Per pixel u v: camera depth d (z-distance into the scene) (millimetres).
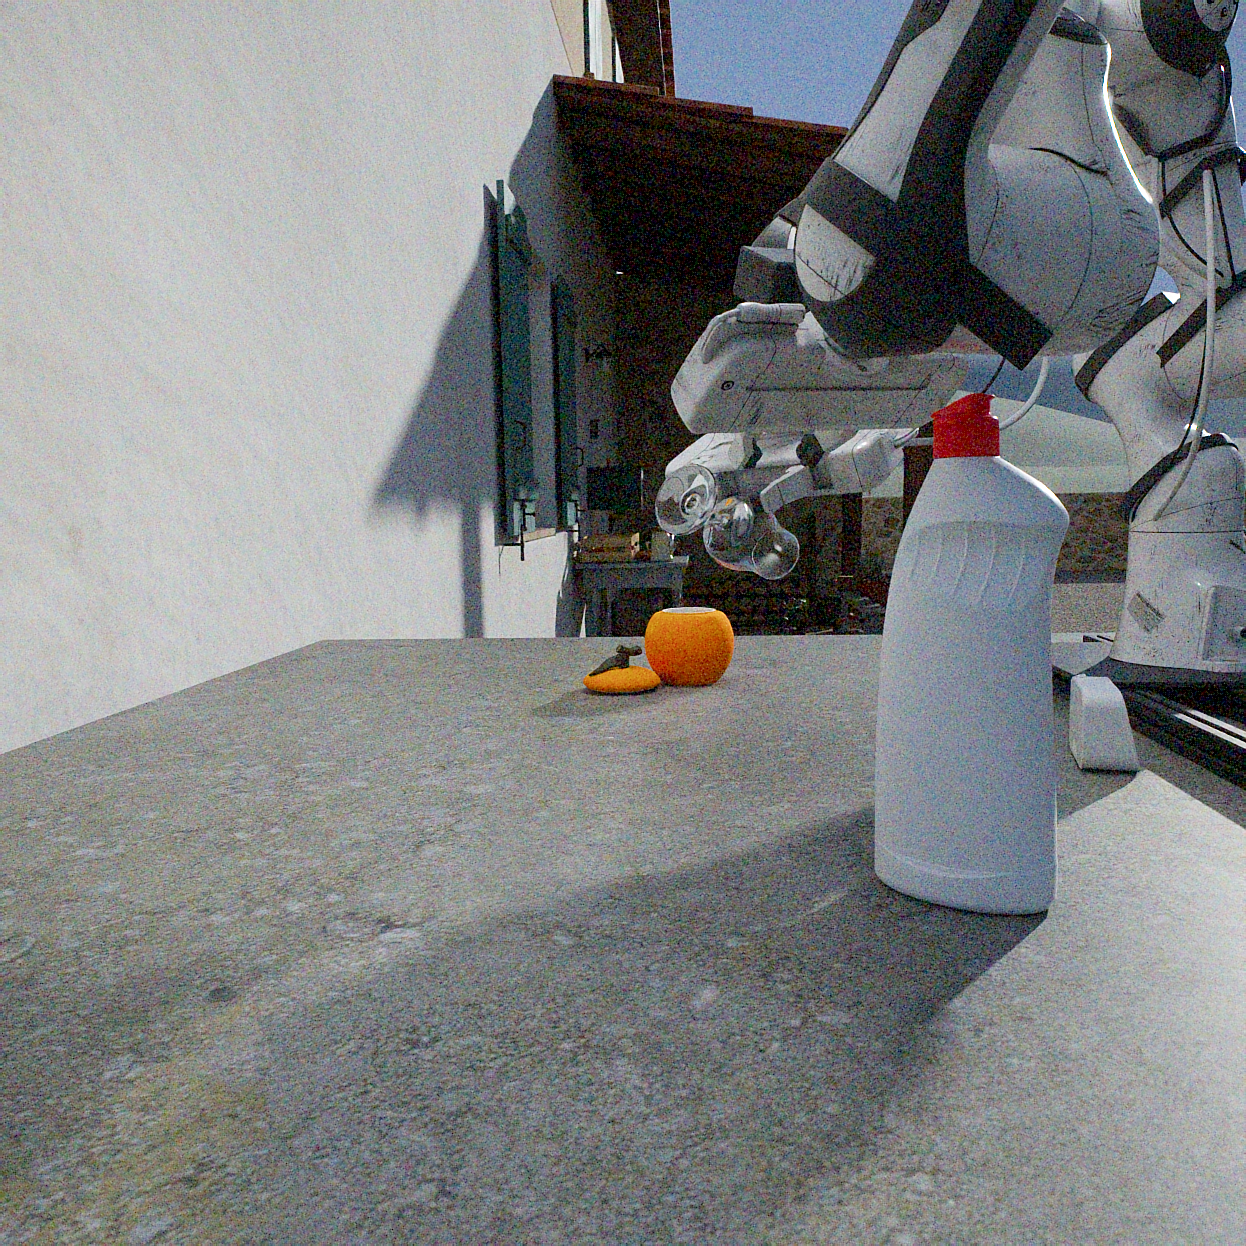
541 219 4978
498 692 1256
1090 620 9142
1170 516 1115
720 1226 323
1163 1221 322
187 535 1513
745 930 546
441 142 3044
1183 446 1105
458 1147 366
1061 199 479
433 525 2903
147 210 1413
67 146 1235
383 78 2486
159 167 1446
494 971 503
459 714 1127
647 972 499
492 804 785
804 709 1118
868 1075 406
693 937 538
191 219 1535
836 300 483
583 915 570
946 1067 411
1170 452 1111
